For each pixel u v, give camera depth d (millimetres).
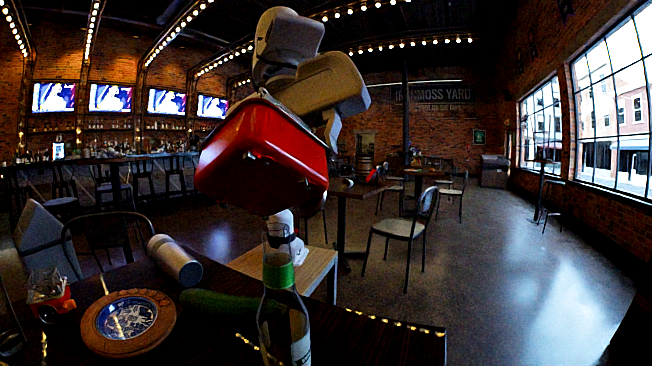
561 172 2773
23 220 477
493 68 7837
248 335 297
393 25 5711
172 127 6334
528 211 3219
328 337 303
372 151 14583
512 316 968
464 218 3152
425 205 1458
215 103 7561
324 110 224
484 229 2599
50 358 95
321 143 191
